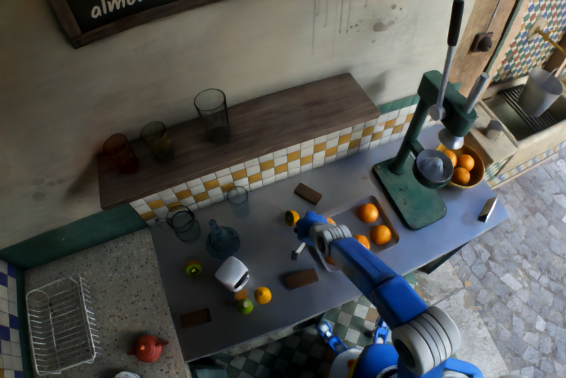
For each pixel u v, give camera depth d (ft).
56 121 2.148
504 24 3.124
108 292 3.370
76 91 2.037
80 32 1.670
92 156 2.579
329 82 2.854
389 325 1.850
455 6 1.926
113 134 2.493
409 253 3.481
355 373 2.789
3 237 2.864
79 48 1.802
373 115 2.648
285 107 2.711
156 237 3.710
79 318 3.208
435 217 3.610
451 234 3.563
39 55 1.702
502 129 5.376
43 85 1.876
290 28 2.325
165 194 3.375
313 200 3.804
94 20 1.669
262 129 2.596
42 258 3.458
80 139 2.383
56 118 2.128
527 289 5.723
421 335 1.581
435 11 2.634
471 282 5.926
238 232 3.710
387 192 3.832
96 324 3.177
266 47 2.396
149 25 1.892
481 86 2.210
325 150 3.865
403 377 1.905
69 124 2.224
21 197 2.565
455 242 3.509
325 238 2.562
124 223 3.556
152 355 2.889
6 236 2.874
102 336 3.110
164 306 3.288
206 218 3.816
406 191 3.805
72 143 2.377
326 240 2.553
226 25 2.115
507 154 5.061
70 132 2.285
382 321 4.957
